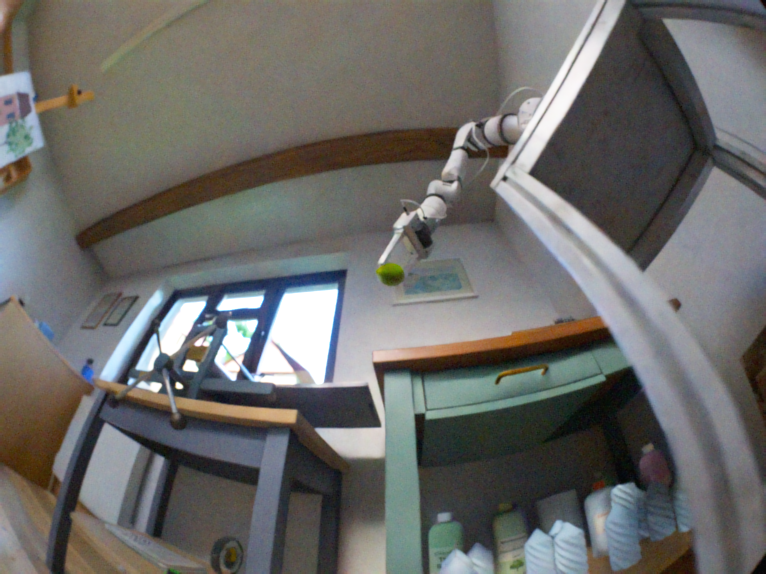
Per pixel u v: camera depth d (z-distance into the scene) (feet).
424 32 3.675
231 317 5.717
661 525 0.499
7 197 2.588
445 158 5.010
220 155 5.287
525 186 0.781
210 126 4.808
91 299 6.684
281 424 1.485
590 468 1.889
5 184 2.176
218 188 5.359
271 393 1.831
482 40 3.648
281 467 1.292
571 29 1.702
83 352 4.500
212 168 5.475
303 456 1.696
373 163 5.104
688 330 0.226
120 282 7.294
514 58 3.296
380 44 3.889
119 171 5.150
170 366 1.750
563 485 1.871
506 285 4.513
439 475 2.365
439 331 3.978
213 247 6.947
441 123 4.915
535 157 0.764
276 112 4.763
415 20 3.514
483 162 5.401
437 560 1.290
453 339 3.816
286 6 3.248
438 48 3.878
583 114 0.622
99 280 7.162
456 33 3.622
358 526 2.020
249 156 5.364
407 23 3.569
